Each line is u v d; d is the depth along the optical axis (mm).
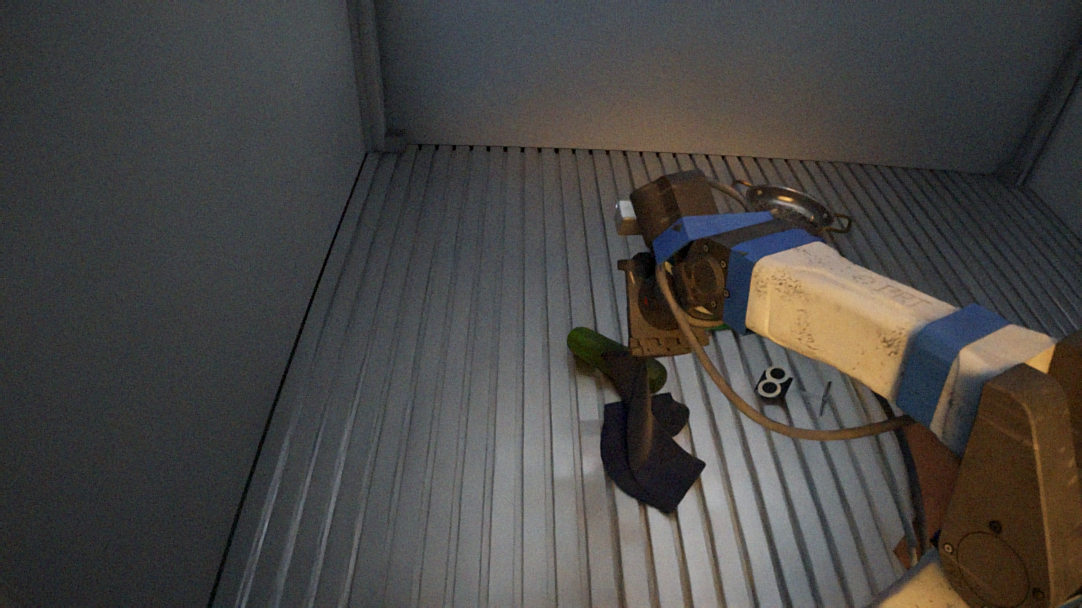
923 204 1213
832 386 849
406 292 976
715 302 455
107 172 437
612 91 1217
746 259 410
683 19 1120
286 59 794
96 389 431
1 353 336
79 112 399
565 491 719
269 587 618
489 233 1075
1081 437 272
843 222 1148
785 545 674
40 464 368
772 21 1118
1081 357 265
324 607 607
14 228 344
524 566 651
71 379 402
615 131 1276
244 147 682
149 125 490
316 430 767
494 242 1057
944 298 998
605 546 670
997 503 259
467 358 881
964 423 282
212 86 596
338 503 695
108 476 443
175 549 541
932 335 298
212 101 599
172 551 535
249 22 671
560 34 1141
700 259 447
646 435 731
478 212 1120
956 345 288
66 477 394
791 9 1102
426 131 1274
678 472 734
